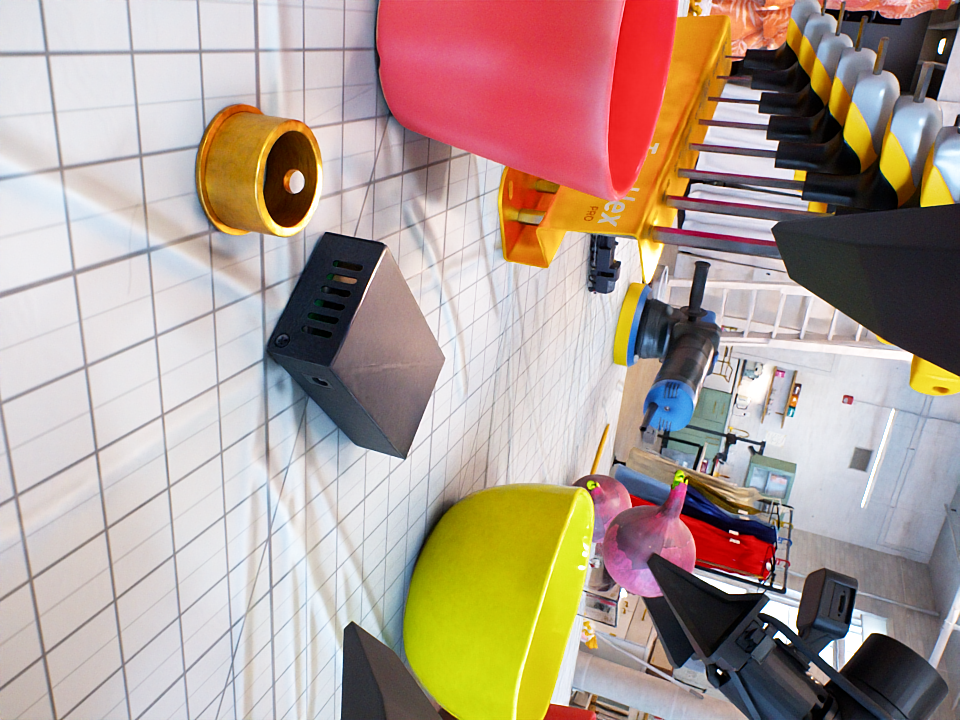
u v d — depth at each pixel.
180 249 0.234
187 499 0.263
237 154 0.230
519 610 0.421
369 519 0.404
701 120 0.550
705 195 8.809
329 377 0.286
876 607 11.294
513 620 0.421
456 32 0.286
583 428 0.895
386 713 0.091
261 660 0.333
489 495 0.483
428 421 0.449
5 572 0.202
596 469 1.023
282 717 0.363
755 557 6.819
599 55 0.263
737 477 13.020
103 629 0.240
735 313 9.161
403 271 0.376
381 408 0.320
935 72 9.674
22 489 0.201
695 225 8.963
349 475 0.372
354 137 0.309
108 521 0.232
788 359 11.470
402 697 0.099
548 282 0.620
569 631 0.558
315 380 0.297
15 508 0.200
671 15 0.341
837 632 0.601
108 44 0.195
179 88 0.220
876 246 0.097
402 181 0.355
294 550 0.339
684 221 8.943
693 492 7.103
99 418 0.219
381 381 0.315
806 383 12.098
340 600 0.393
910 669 0.579
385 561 0.437
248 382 0.281
